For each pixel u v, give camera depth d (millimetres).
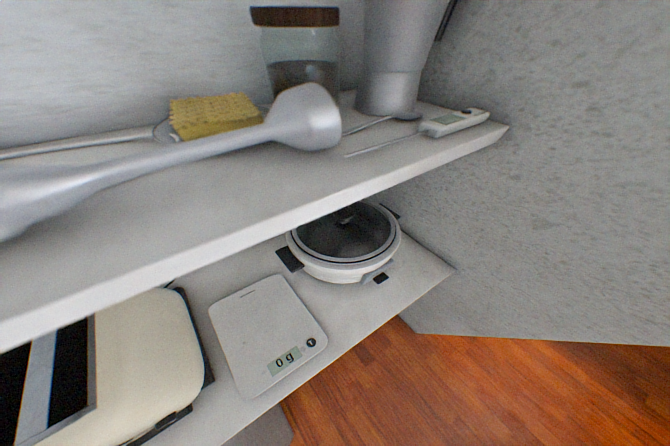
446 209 423
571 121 216
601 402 926
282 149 210
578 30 181
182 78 239
